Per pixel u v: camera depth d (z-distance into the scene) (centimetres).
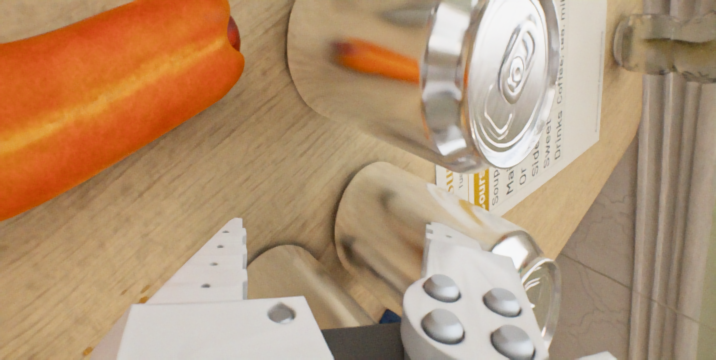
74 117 14.8
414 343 5.7
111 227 19.1
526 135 15.9
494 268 7.7
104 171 18.5
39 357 18.3
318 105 21.5
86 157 15.3
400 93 14.7
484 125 14.0
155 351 5.1
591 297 94.8
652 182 68.9
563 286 101.4
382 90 15.5
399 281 21.1
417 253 20.4
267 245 24.5
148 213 20.1
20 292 17.4
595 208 82.7
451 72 13.2
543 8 15.0
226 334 5.6
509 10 13.6
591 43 43.0
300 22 20.6
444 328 5.5
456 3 13.2
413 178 24.7
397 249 21.4
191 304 6.1
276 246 24.8
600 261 87.7
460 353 5.3
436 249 8.2
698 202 61.8
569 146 44.1
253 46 21.6
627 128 53.8
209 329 5.7
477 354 5.3
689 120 58.5
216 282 8.3
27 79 13.8
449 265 7.6
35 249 17.3
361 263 24.0
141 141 16.8
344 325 18.0
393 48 14.7
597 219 83.4
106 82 15.2
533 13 14.5
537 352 5.5
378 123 16.9
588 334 101.3
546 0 14.7
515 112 15.0
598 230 84.5
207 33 17.3
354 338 6.7
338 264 28.0
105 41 15.1
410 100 14.3
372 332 6.9
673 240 69.1
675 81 58.7
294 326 6.0
